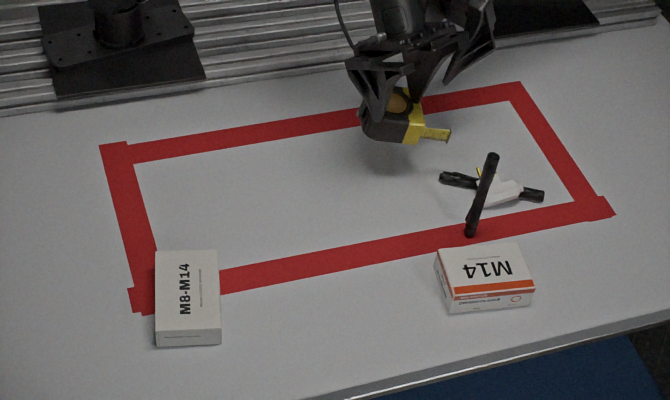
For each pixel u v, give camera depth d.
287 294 1.088
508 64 1.418
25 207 1.133
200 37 1.335
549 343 1.099
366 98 1.130
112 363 1.003
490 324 1.091
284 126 1.275
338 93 1.333
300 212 1.175
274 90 1.322
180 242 1.123
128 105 1.270
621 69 1.440
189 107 1.280
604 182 1.270
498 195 1.201
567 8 1.469
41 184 1.160
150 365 1.006
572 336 1.106
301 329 1.058
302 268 1.116
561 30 1.469
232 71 1.301
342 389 1.015
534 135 1.317
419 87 1.155
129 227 1.129
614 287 1.148
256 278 1.099
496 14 1.438
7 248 1.089
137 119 1.254
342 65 1.362
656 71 1.446
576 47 1.465
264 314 1.066
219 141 1.243
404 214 1.191
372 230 1.168
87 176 1.177
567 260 1.169
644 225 1.224
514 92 1.375
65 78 1.239
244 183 1.198
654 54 1.475
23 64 1.261
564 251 1.179
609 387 1.715
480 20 1.112
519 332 1.088
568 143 1.314
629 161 1.303
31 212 1.129
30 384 0.976
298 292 1.092
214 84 1.308
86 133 1.227
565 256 1.173
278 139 1.257
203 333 1.014
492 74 1.398
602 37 1.490
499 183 1.206
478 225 1.192
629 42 1.489
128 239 1.117
